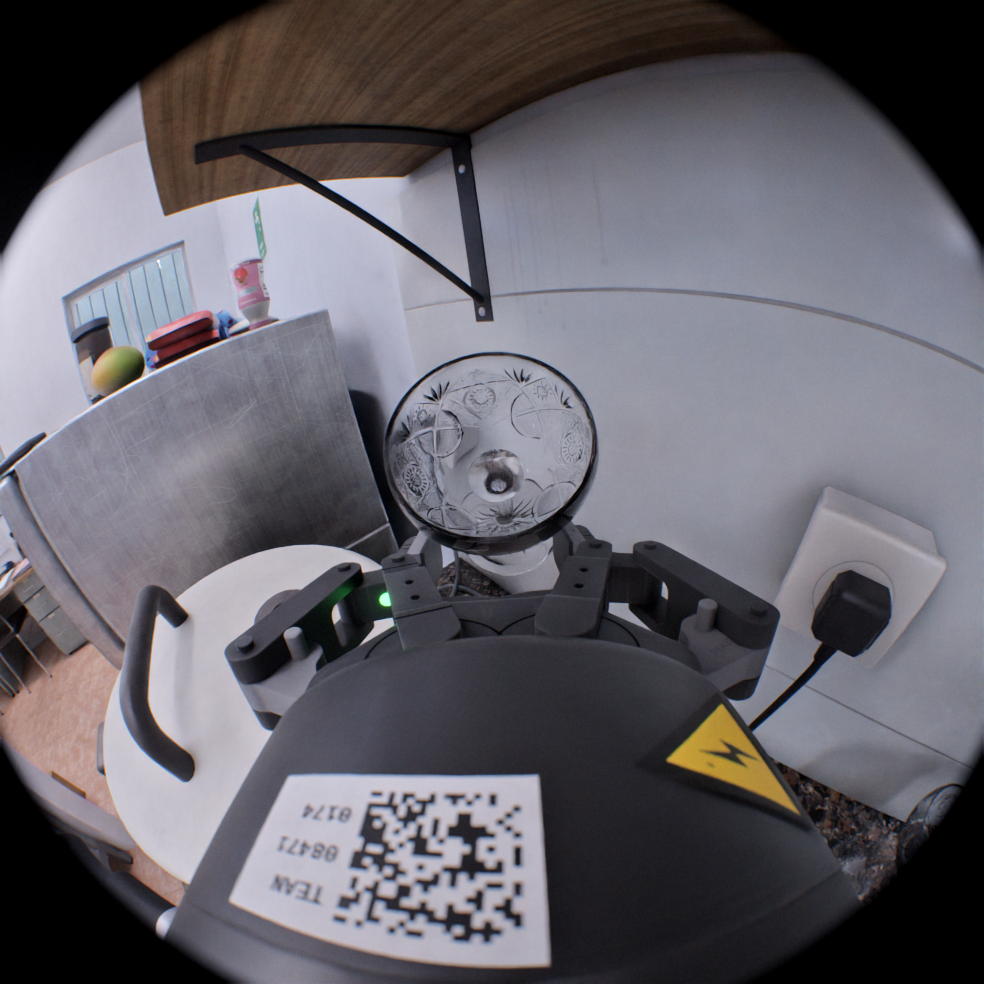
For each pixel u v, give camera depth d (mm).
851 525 114
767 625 62
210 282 1806
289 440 435
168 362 354
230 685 136
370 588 112
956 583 78
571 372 249
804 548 139
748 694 67
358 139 156
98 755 90
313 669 73
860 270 81
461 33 65
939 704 82
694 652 69
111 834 365
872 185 50
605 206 162
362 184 318
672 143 111
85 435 232
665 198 135
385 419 569
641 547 113
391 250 343
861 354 100
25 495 178
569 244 194
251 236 876
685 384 187
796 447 149
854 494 128
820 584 135
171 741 93
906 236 51
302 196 451
